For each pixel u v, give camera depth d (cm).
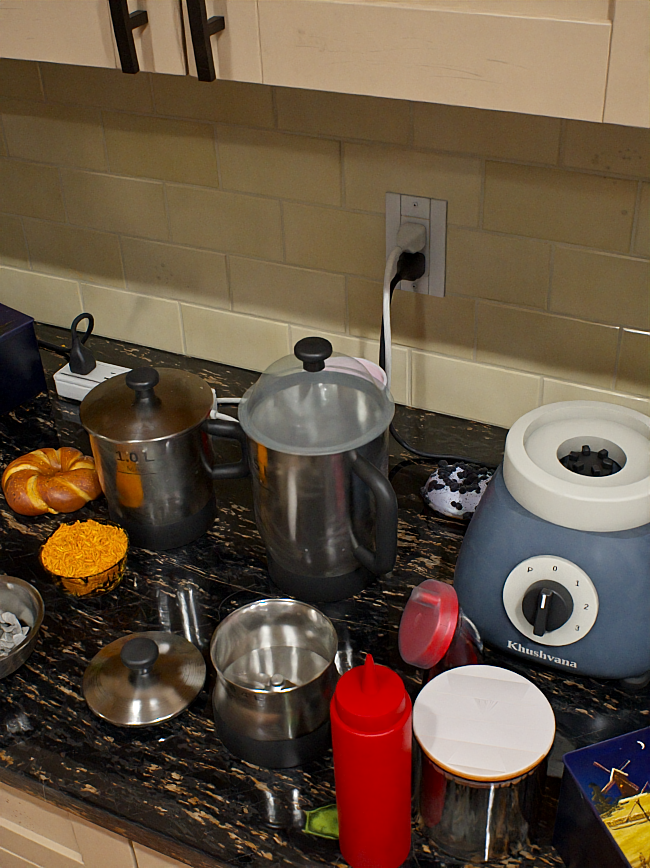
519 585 90.3
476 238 113.9
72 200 136.3
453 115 107.5
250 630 92.0
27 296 149.7
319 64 75.3
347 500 95.5
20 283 148.9
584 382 117.5
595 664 90.8
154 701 91.3
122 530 106.7
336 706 71.4
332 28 73.4
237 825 83.3
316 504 95.1
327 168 117.3
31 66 127.7
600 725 89.7
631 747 75.4
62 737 91.0
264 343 135.0
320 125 114.8
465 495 110.8
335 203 119.3
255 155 120.5
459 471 114.6
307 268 126.0
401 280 120.3
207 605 103.5
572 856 77.3
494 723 76.6
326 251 123.3
